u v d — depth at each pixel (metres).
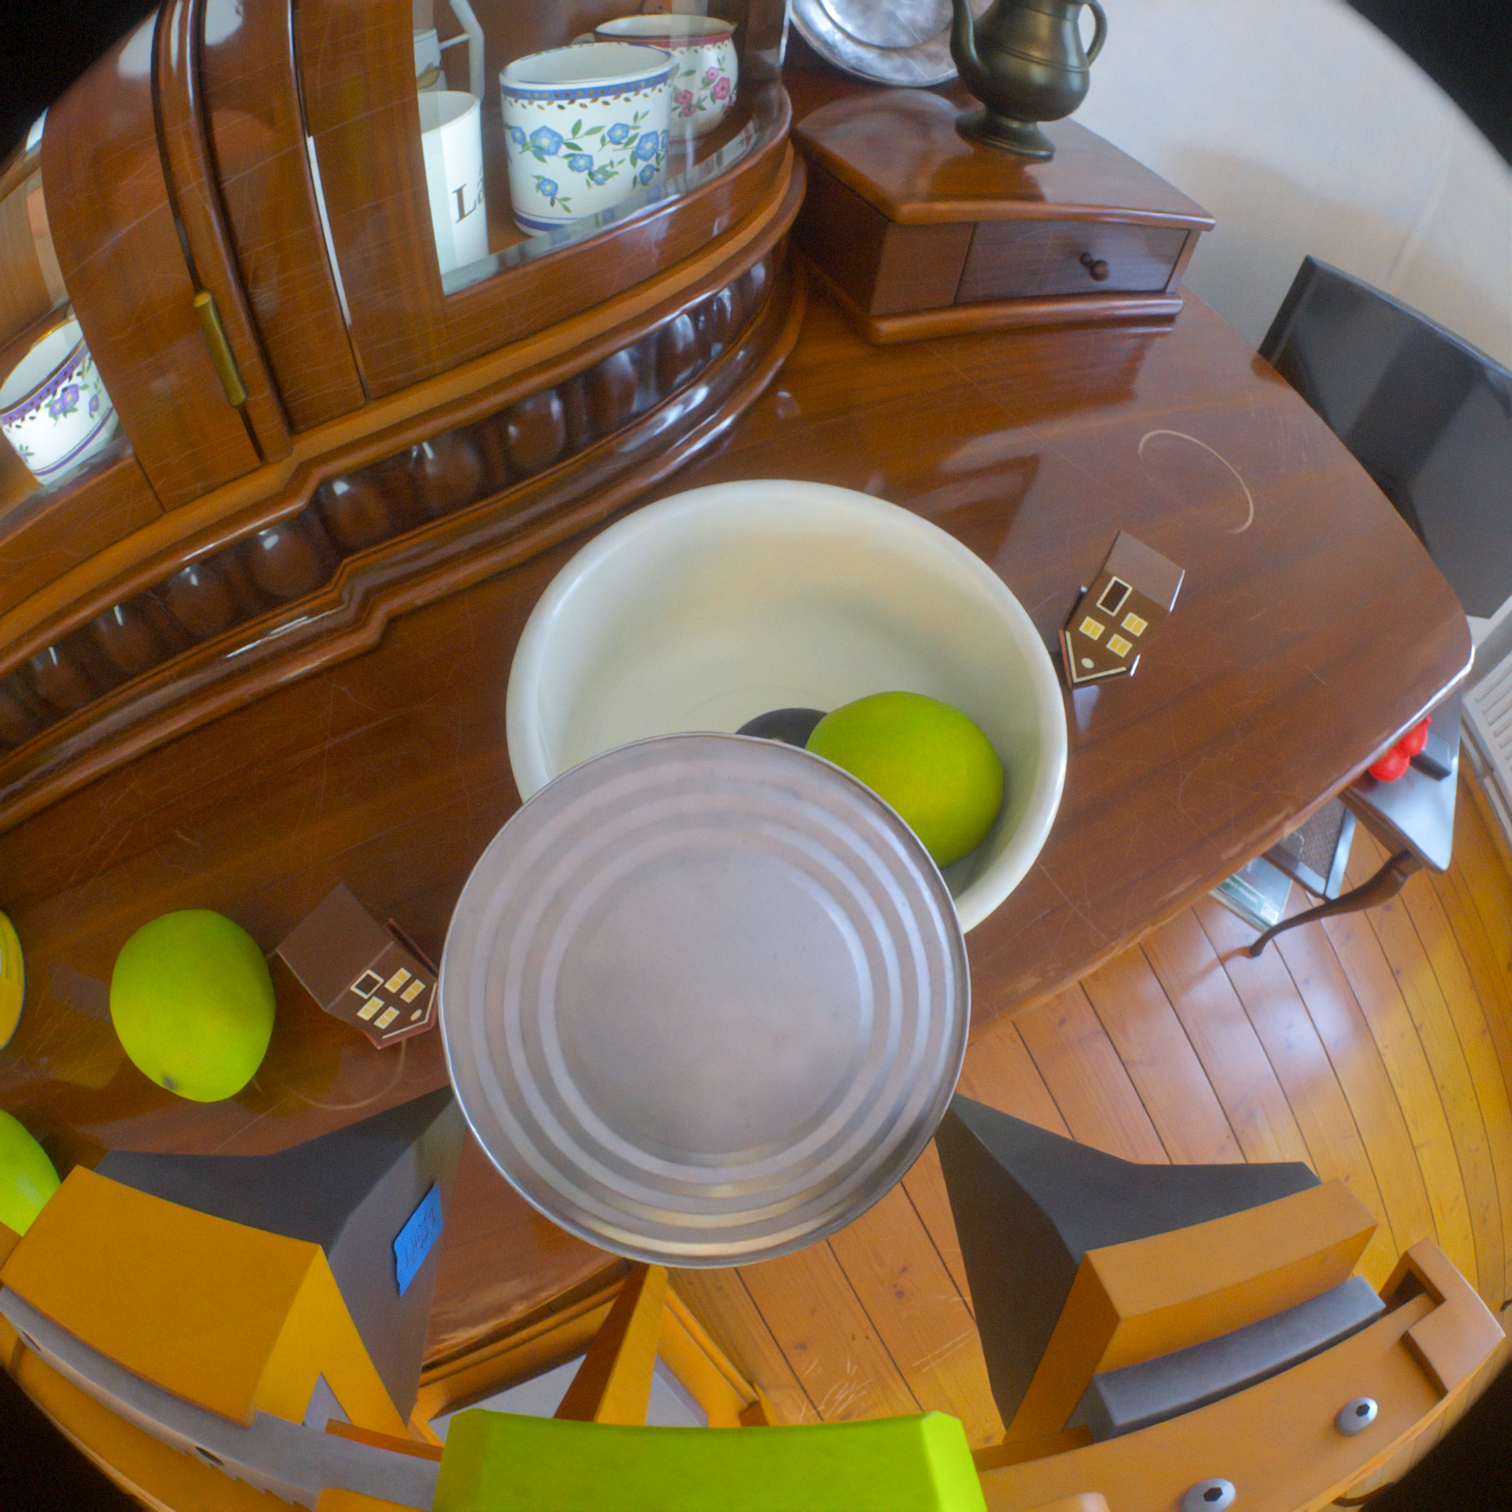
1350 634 0.417
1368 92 0.583
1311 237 0.933
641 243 0.303
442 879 0.316
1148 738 0.369
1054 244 0.449
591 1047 0.108
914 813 0.269
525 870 0.111
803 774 0.124
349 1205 0.079
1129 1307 0.063
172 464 0.239
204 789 0.322
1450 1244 1.112
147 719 0.317
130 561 0.257
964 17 0.339
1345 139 0.707
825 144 0.414
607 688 0.345
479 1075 0.103
